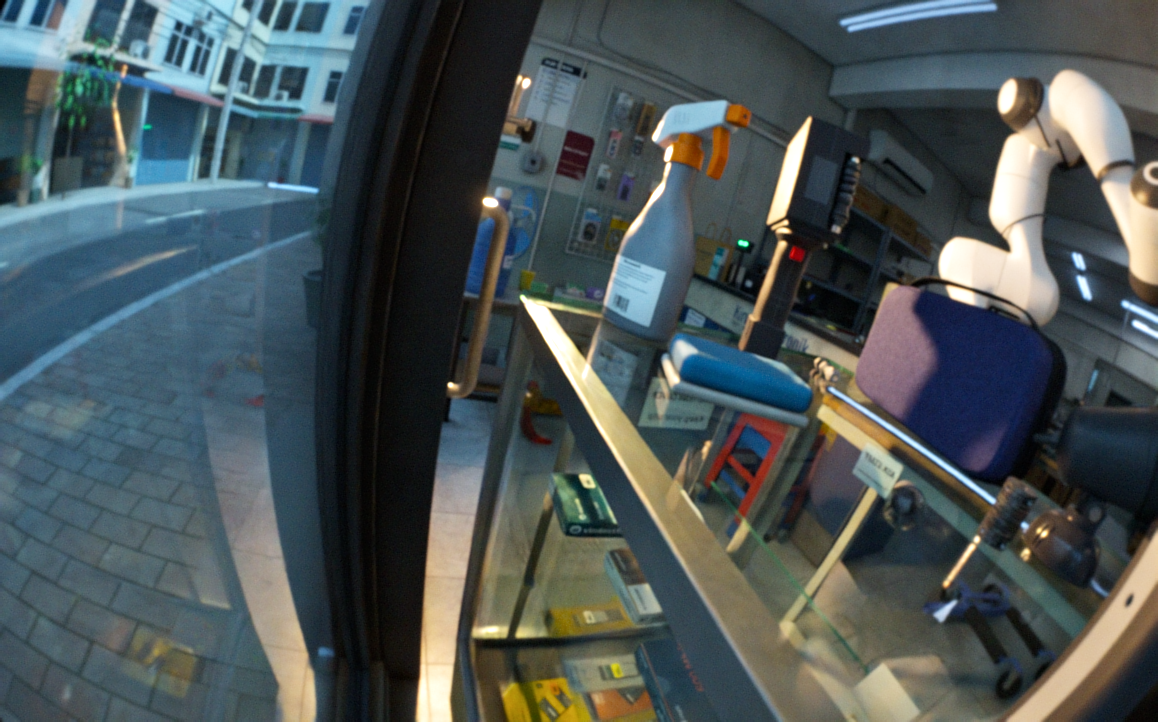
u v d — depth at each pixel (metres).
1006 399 0.230
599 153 2.610
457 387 0.661
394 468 0.597
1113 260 2.034
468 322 2.810
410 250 0.494
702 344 0.303
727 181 2.911
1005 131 2.109
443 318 0.537
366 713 0.579
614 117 2.472
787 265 0.412
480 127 0.460
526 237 2.221
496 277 0.612
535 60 2.268
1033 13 0.877
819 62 2.692
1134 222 0.194
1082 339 4.305
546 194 2.629
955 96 1.820
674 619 0.138
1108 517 3.175
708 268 2.785
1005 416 0.228
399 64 0.351
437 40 0.387
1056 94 0.313
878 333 0.419
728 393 0.280
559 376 0.302
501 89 0.448
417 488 0.621
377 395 0.530
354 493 0.523
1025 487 0.166
